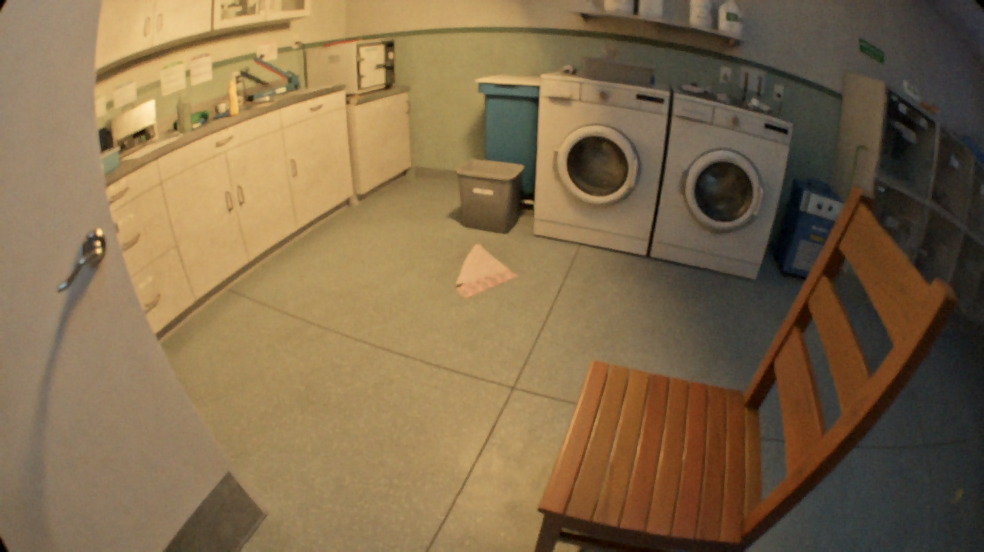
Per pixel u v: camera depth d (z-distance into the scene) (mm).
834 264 599
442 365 1629
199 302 1845
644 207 2235
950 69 952
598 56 2523
